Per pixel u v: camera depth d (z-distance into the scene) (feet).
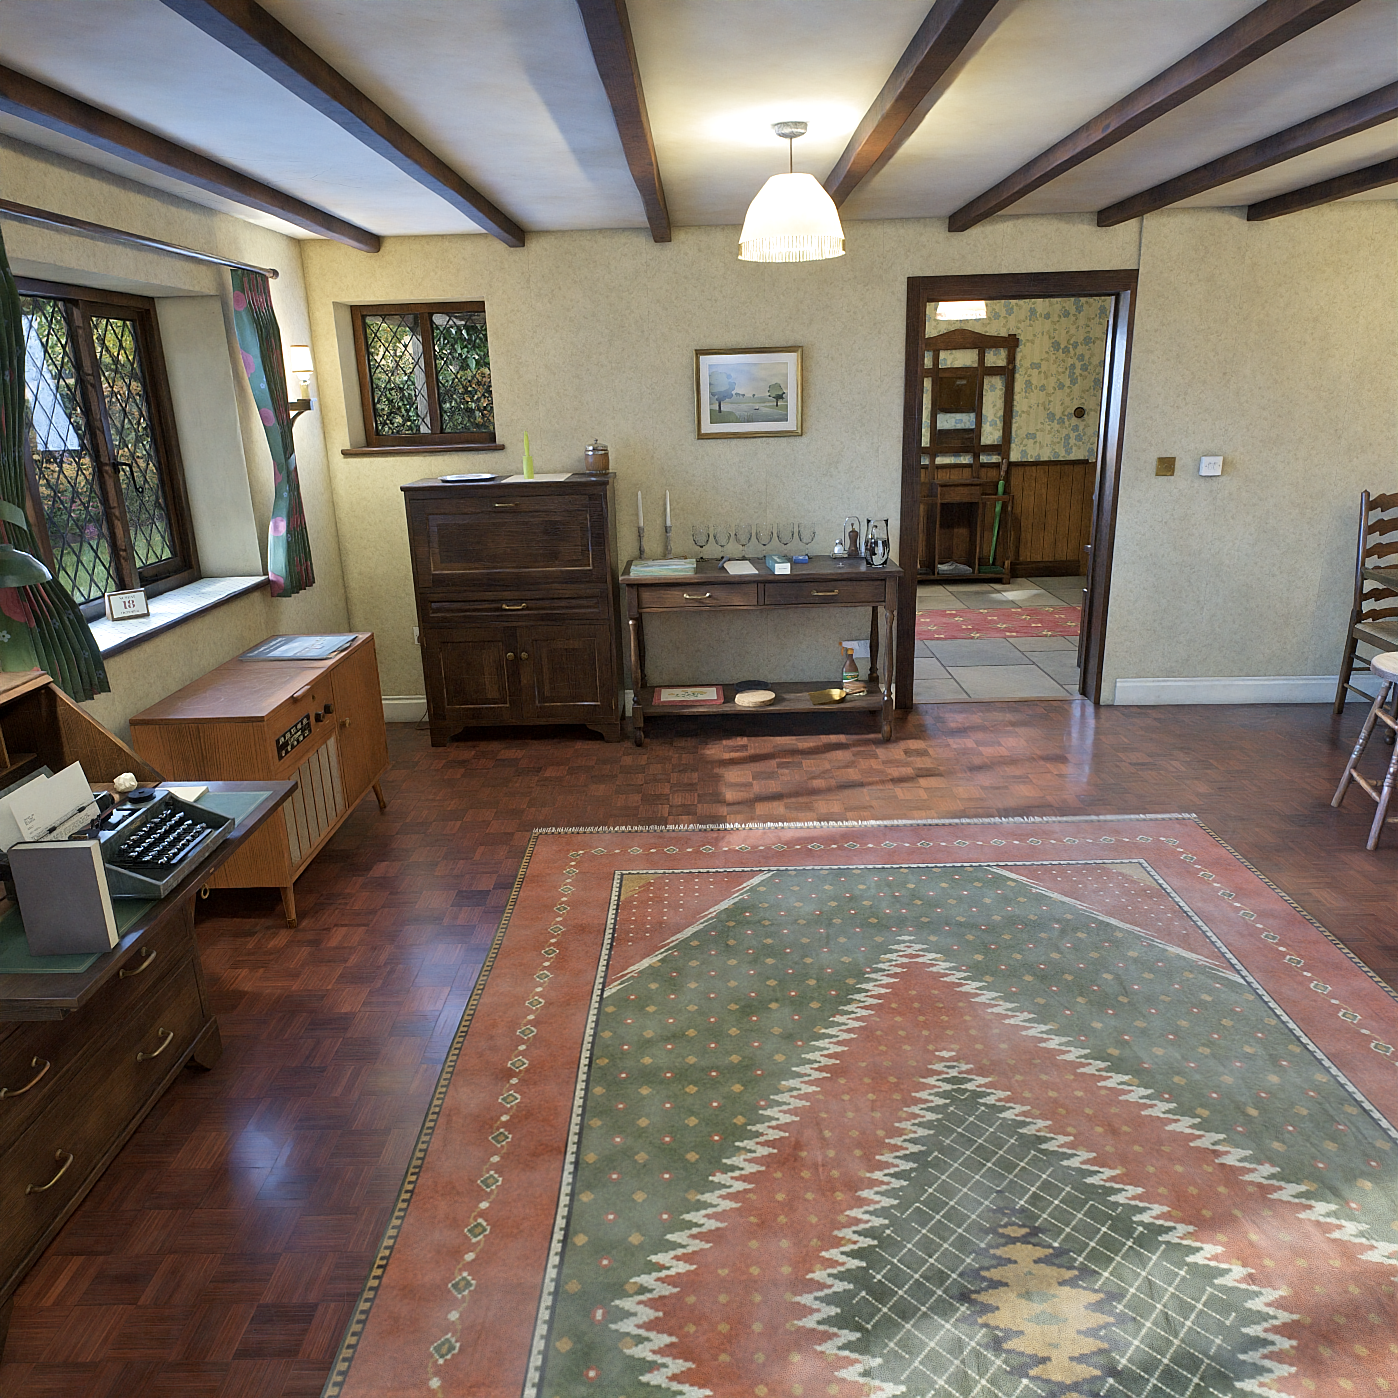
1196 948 9.647
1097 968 9.375
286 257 14.476
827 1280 6.218
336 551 16.137
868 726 16.136
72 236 9.540
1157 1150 7.169
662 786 13.990
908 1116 7.575
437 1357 5.802
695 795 13.648
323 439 15.707
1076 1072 7.993
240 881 10.275
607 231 14.894
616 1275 6.300
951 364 25.960
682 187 11.918
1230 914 10.227
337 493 16.043
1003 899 10.659
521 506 14.727
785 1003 8.998
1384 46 7.432
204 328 12.553
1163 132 9.916
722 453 15.792
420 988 9.430
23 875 5.255
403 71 7.288
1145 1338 5.781
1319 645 16.366
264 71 6.494
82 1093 6.710
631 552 16.256
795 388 15.446
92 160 9.667
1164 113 8.361
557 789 14.002
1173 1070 7.981
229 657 12.447
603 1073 8.156
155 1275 6.426
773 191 9.104
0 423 8.009
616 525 16.135
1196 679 16.602
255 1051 8.597
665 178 11.367
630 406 15.605
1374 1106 7.526
